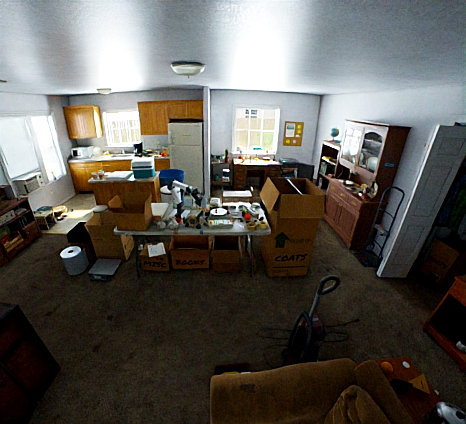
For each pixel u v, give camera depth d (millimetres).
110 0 737
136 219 2428
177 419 1464
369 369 1067
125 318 2278
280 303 2518
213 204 2964
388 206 3100
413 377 1257
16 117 3566
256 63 1941
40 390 1506
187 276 2917
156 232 2489
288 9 808
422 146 2466
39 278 2724
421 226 2451
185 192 5451
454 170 2114
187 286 2756
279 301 2542
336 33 1028
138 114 4968
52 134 4606
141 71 2330
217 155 5781
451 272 2503
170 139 4816
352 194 3354
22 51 1300
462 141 1986
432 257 2707
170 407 1535
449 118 2125
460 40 1011
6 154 3418
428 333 2057
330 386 1084
